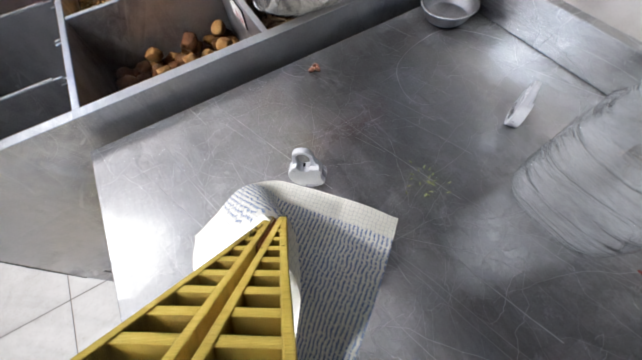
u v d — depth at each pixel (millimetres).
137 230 334
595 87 375
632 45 326
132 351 60
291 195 338
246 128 394
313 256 301
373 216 312
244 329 68
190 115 415
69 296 1159
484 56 421
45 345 1079
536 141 346
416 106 387
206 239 226
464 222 306
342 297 280
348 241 304
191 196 350
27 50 570
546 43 401
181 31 618
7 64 572
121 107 394
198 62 407
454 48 435
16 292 1186
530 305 264
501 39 435
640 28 328
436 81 406
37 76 612
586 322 255
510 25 433
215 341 59
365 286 283
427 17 453
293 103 409
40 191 437
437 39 447
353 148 364
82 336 1083
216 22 605
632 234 286
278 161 364
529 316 260
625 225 291
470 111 376
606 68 355
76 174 445
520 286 273
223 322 65
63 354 1059
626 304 258
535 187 318
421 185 331
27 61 584
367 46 453
